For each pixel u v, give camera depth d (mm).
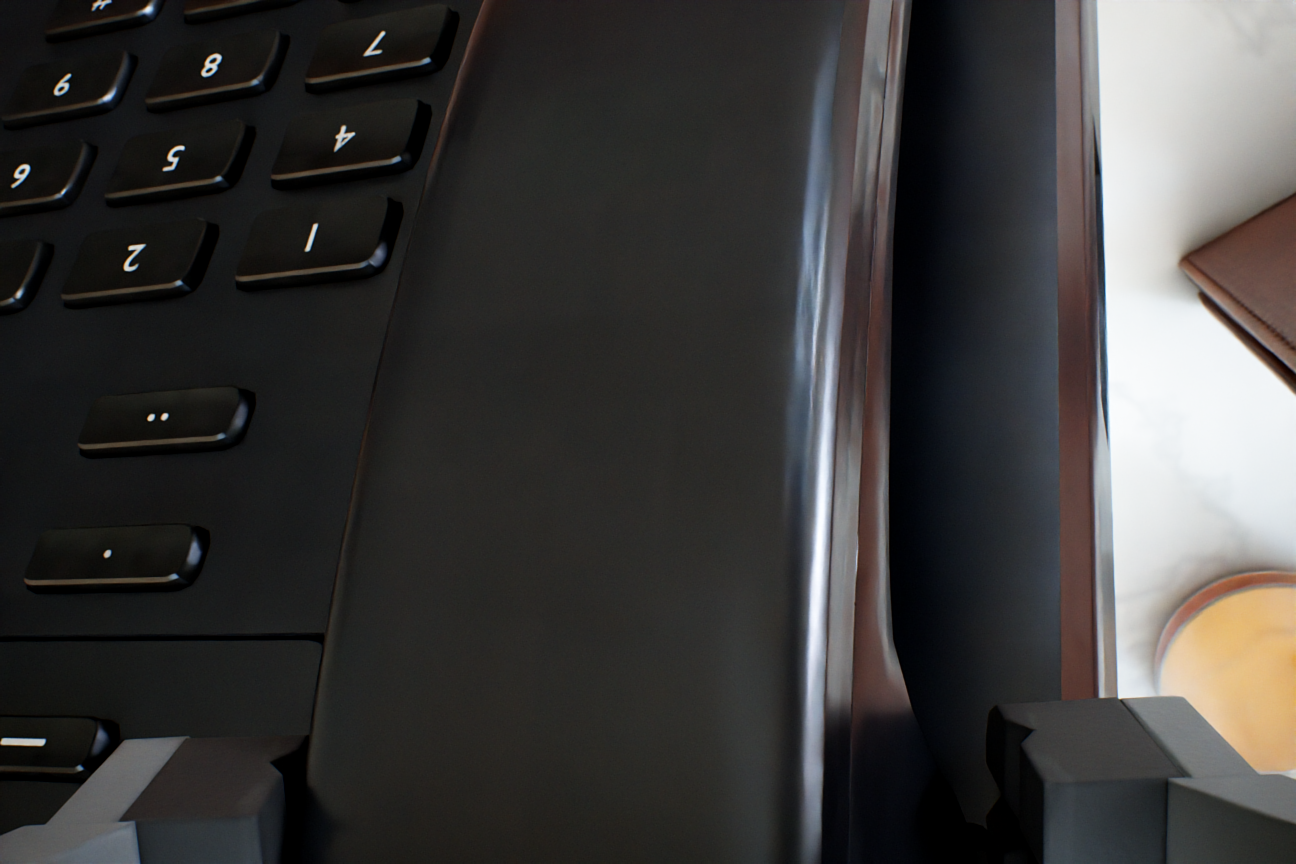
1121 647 397
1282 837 86
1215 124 358
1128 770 96
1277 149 357
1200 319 371
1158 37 355
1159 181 364
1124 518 388
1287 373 274
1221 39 353
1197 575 388
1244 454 377
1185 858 93
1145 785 94
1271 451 376
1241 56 353
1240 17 351
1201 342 372
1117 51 358
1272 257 315
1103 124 363
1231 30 352
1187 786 92
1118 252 370
